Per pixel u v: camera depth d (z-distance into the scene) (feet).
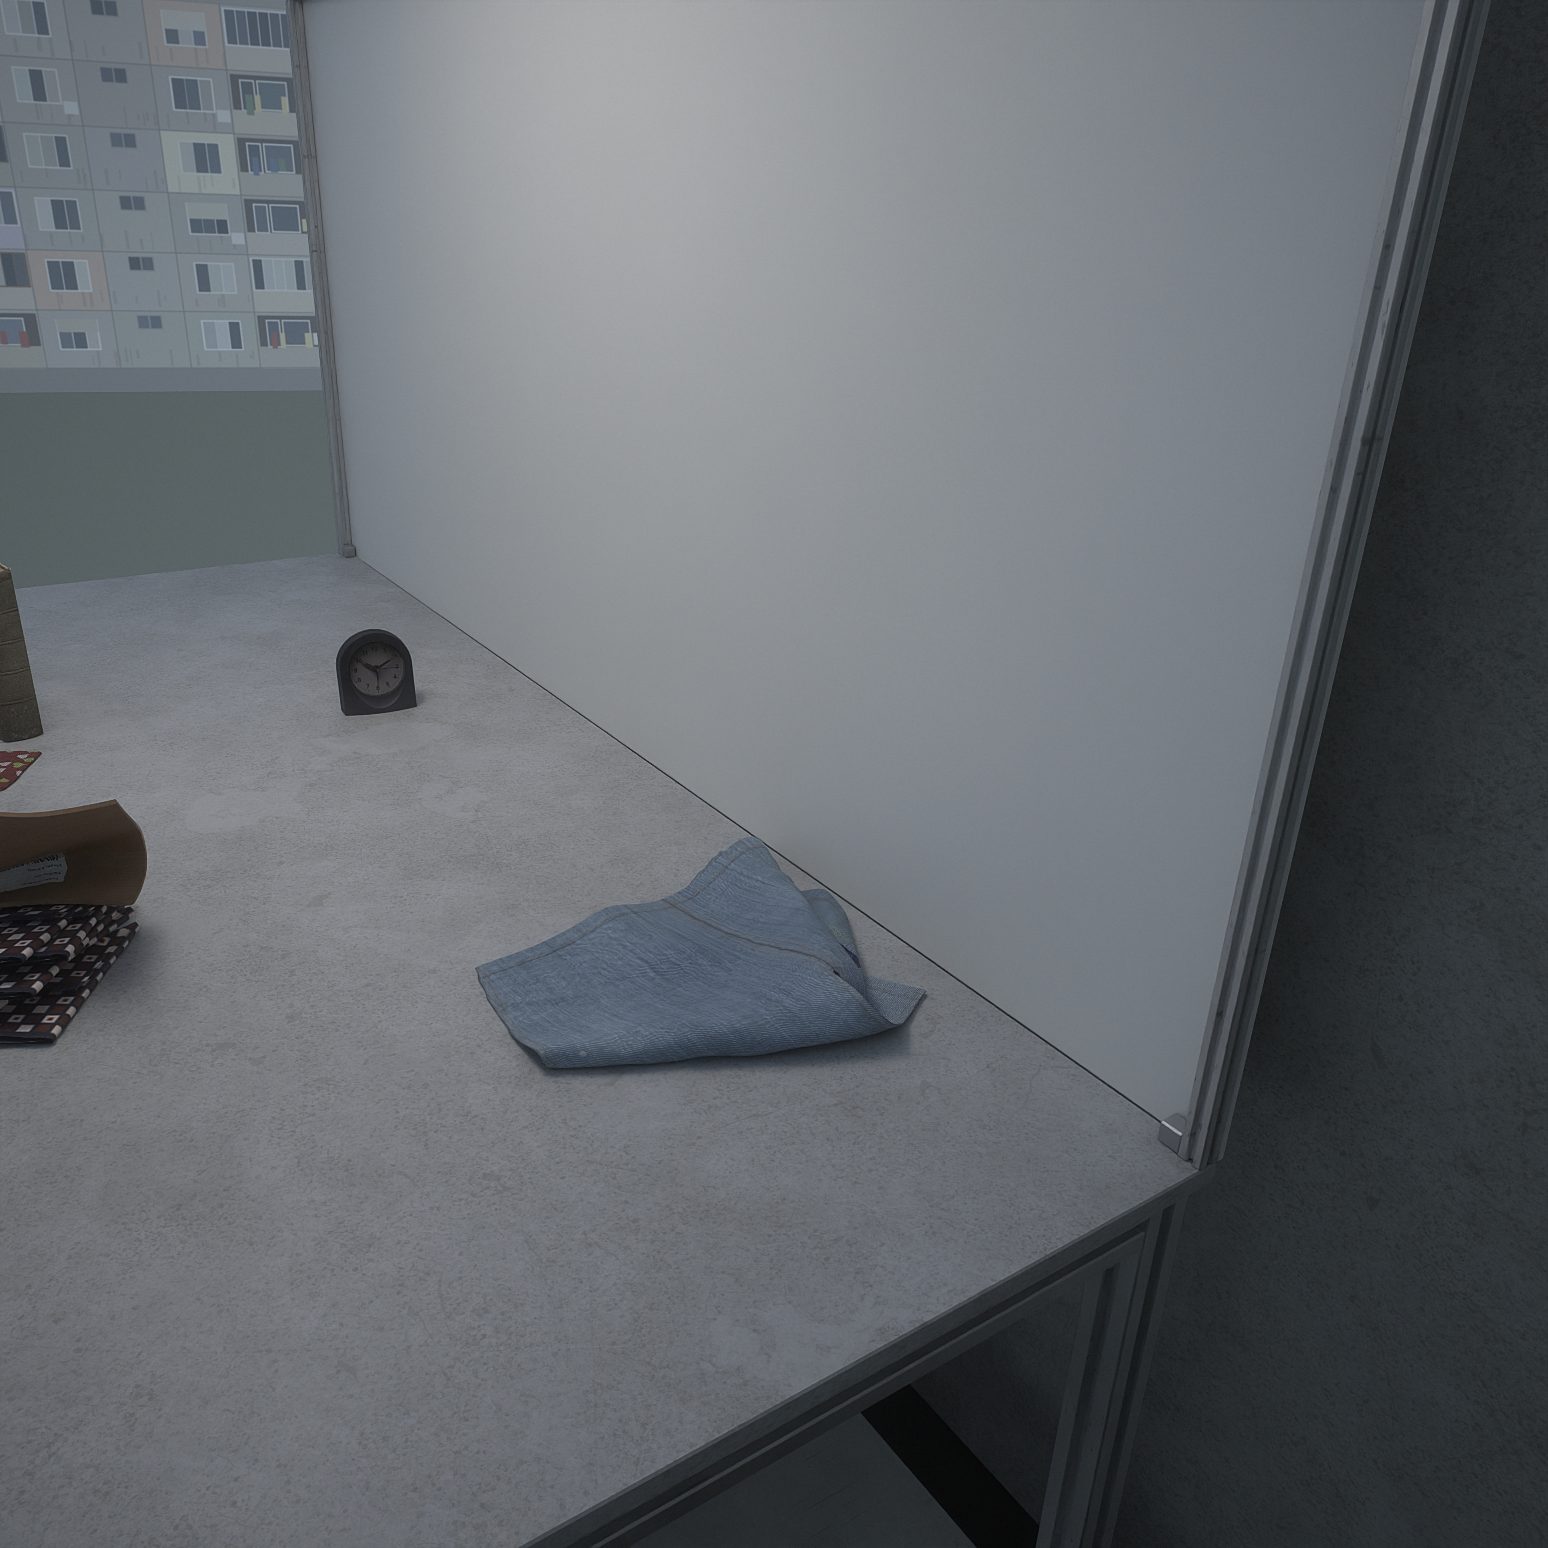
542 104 4.672
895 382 3.423
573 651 5.385
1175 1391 4.071
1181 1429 4.083
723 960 3.655
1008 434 3.129
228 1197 2.819
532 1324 2.538
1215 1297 3.850
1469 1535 3.292
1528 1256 3.009
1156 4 2.570
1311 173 2.379
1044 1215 2.866
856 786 3.934
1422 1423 3.341
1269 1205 3.611
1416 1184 3.215
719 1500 4.017
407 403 6.374
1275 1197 3.588
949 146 3.098
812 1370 2.465
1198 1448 4.038
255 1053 3.280
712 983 3.563
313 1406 2.351
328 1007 3.472
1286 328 2.482
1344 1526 3.621
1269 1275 3.662
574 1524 2.178
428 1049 3.323
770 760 4.303
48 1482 2.196
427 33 5.339
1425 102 2.143
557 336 4.937
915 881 3.788
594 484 4.933
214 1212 2.777
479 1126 3.061
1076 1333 3.326
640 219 4.289
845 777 3.971
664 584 4.647
